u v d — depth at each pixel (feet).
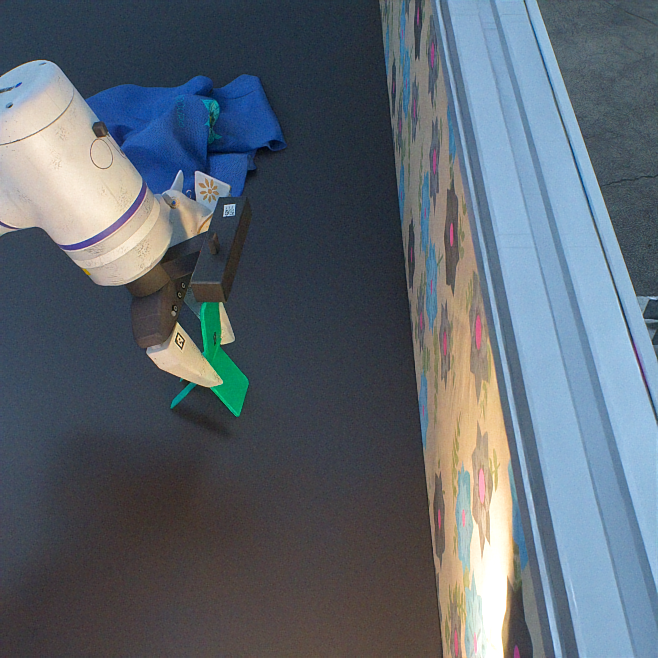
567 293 1.199
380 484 3.307
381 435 3.455
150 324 3.079
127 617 2.960
